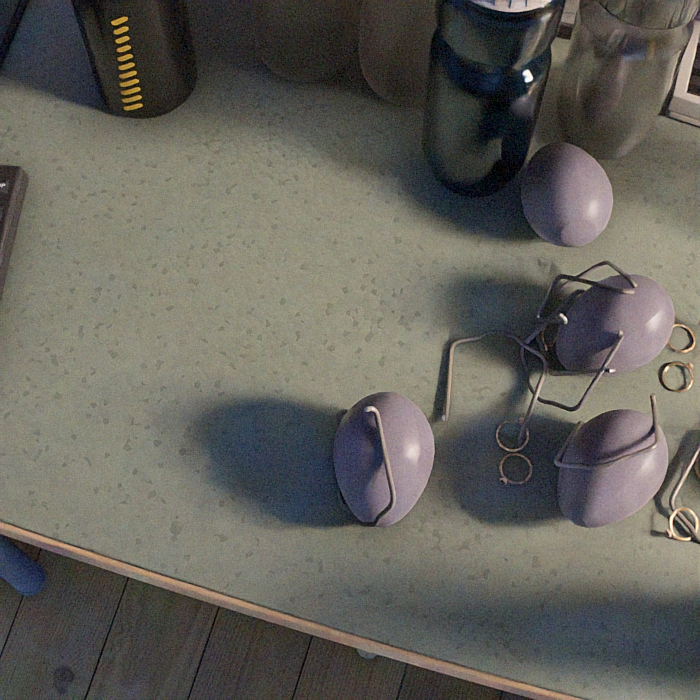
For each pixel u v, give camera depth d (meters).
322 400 0.729
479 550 0.692
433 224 0.778
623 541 0.695
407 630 0.673
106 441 0.717
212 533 0.695
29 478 0.707
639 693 0.659
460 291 0.759
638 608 0.679
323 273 0.763
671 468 0.713
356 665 1.386
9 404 0.725
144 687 1.372
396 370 0.737
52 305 0.753
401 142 0.804
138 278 0.761
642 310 0.689
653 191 0.791
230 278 0.761
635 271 0.766
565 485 0.668
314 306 0.754
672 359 0.742
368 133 0.806
